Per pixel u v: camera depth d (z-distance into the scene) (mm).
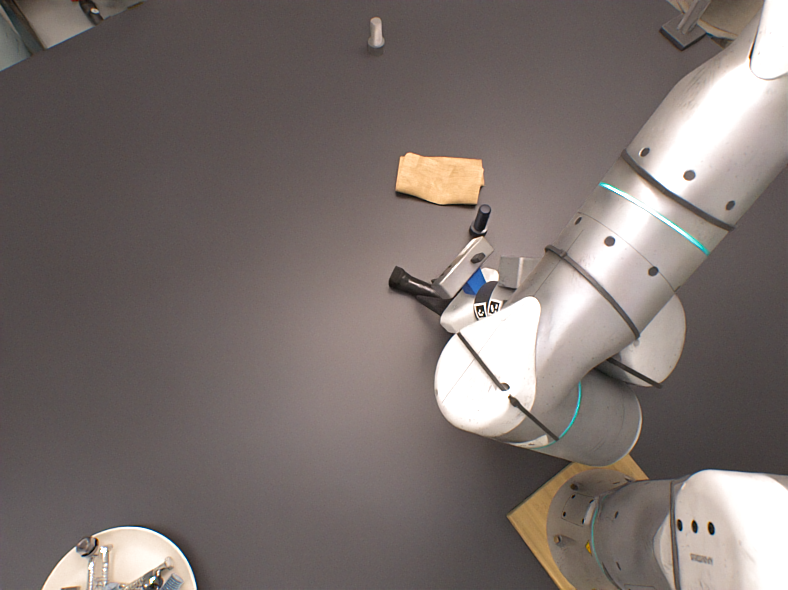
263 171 916
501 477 750
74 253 861
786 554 320
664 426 776
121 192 900
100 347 809
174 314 828
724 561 346
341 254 865
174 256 861
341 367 801
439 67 996
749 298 844
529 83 985
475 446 764
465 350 484
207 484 744
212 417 775
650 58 1007
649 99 974
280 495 740
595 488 671
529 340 446
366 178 913
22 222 880
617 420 523
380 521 729
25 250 863
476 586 703
